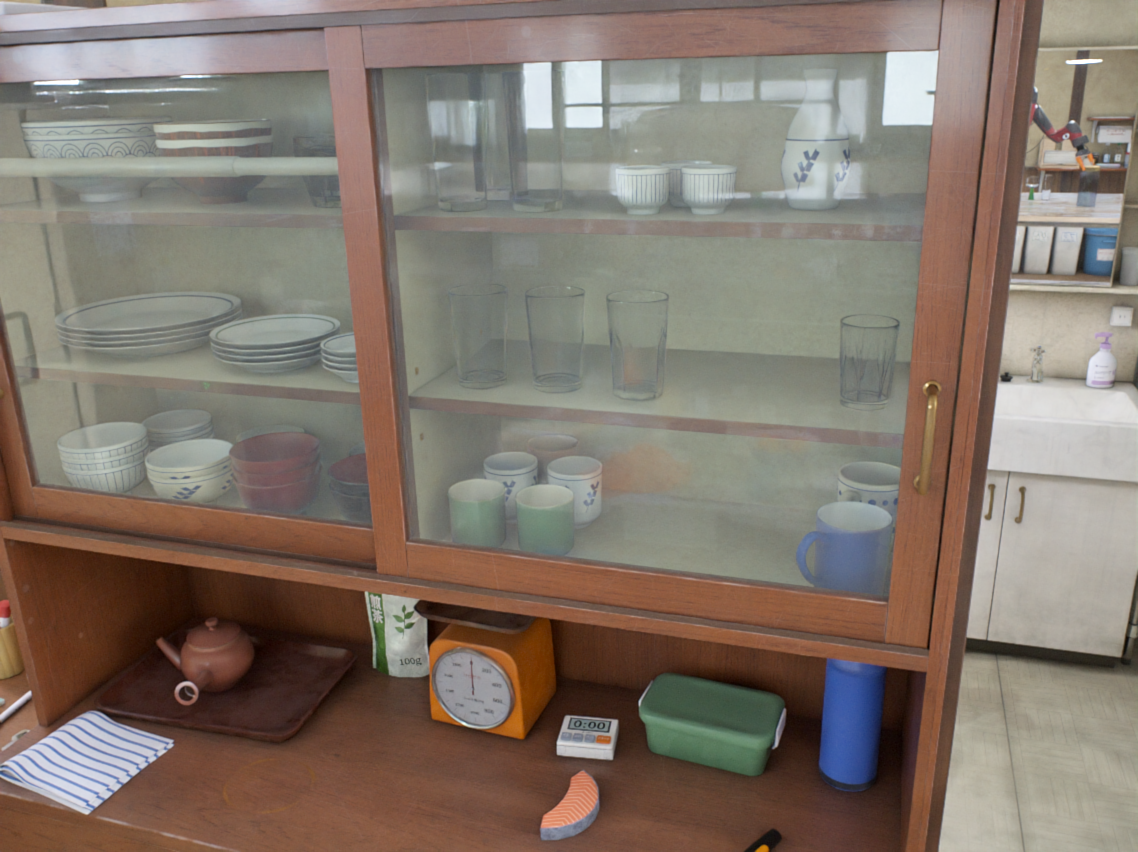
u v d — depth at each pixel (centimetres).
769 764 136.9
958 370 93.7
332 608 168.5
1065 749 277.6
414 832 126.0
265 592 172.1
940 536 99.1
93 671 156.7
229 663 153.2
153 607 168.9
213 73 107.6
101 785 134.6
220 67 107.1
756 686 147.9
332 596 167.7
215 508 128.1
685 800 130.5
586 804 127.1
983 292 88.2
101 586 157.0
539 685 146.7
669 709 138.0
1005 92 82.6
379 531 117.9
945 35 82.9
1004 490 301.3
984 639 325.1
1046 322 323.9
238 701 153.4
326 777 136.5
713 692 141.6
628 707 150.3
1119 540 295.5
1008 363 331.7
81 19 107.5
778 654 145.0
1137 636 312.5
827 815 127.1
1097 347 321.5
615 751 140.5
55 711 149.8
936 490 95.6
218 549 129.0
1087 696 300.9
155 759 141.0
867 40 84.8
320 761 139.8
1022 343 328.3
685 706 138.6
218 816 129.6
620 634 152.3
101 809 131.2
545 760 138.9
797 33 86.4
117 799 133.1
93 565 155.0
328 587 167.3
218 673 152.6
